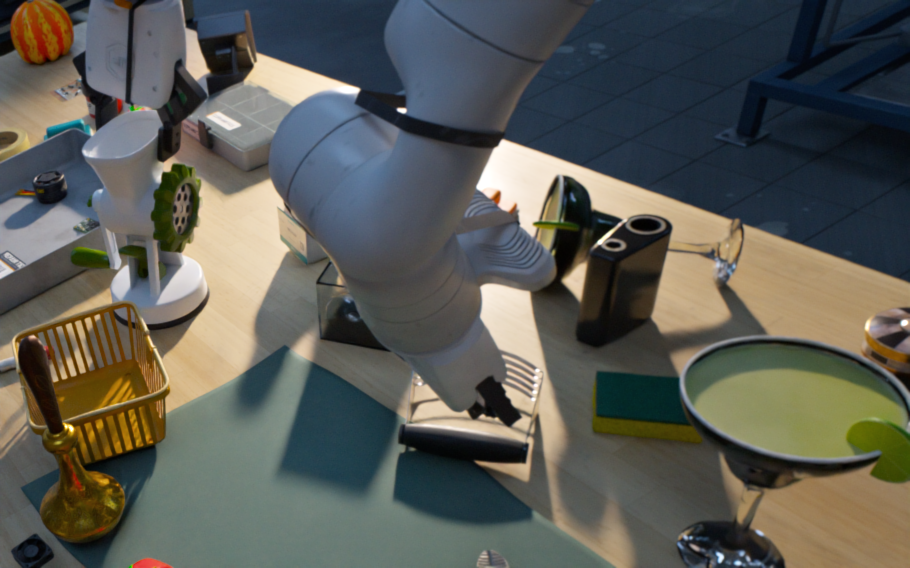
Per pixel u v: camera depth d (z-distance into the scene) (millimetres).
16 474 904
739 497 691
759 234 911
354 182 423
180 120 895
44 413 726
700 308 852
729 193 2317
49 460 908
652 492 712
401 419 831
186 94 874
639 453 743
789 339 588
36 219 1296
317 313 984
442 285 515
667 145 2545
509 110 401
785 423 547
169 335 1018
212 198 1229
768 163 2373
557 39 374
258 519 784
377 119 435
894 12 2485
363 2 3901
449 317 548
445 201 417
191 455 863
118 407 816
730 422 557
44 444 748
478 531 721
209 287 1071
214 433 878
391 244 422
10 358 1033
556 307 901
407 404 848
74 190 1336
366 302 532
